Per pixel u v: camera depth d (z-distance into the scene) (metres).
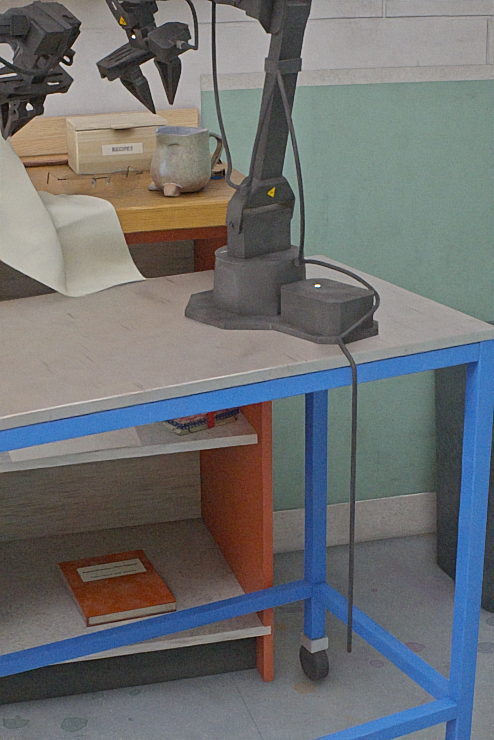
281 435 2.808
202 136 2.035
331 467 2.864
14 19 1.702
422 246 2.723
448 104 2.621
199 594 2.494
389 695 2.366
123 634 2.196
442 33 2.564
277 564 2.856
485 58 2.603
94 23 2.405
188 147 2.027
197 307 1.840
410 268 2.735
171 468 2.754
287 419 2.797
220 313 1.810
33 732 2.285
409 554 2.882
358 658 2.487
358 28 2.522
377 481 2.904
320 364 1.649
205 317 1.793
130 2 1.866
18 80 1.895
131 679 2.411
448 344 1.727
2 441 1.496
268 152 1.741
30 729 2.293
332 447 2.847
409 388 2.838
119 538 2.725
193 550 2.666
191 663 2.428
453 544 2.730
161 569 2.592
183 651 2.414
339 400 2.809
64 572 2.542
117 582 2.499
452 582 2.757
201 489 2.777
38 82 1.887
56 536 2.741
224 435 2.260
